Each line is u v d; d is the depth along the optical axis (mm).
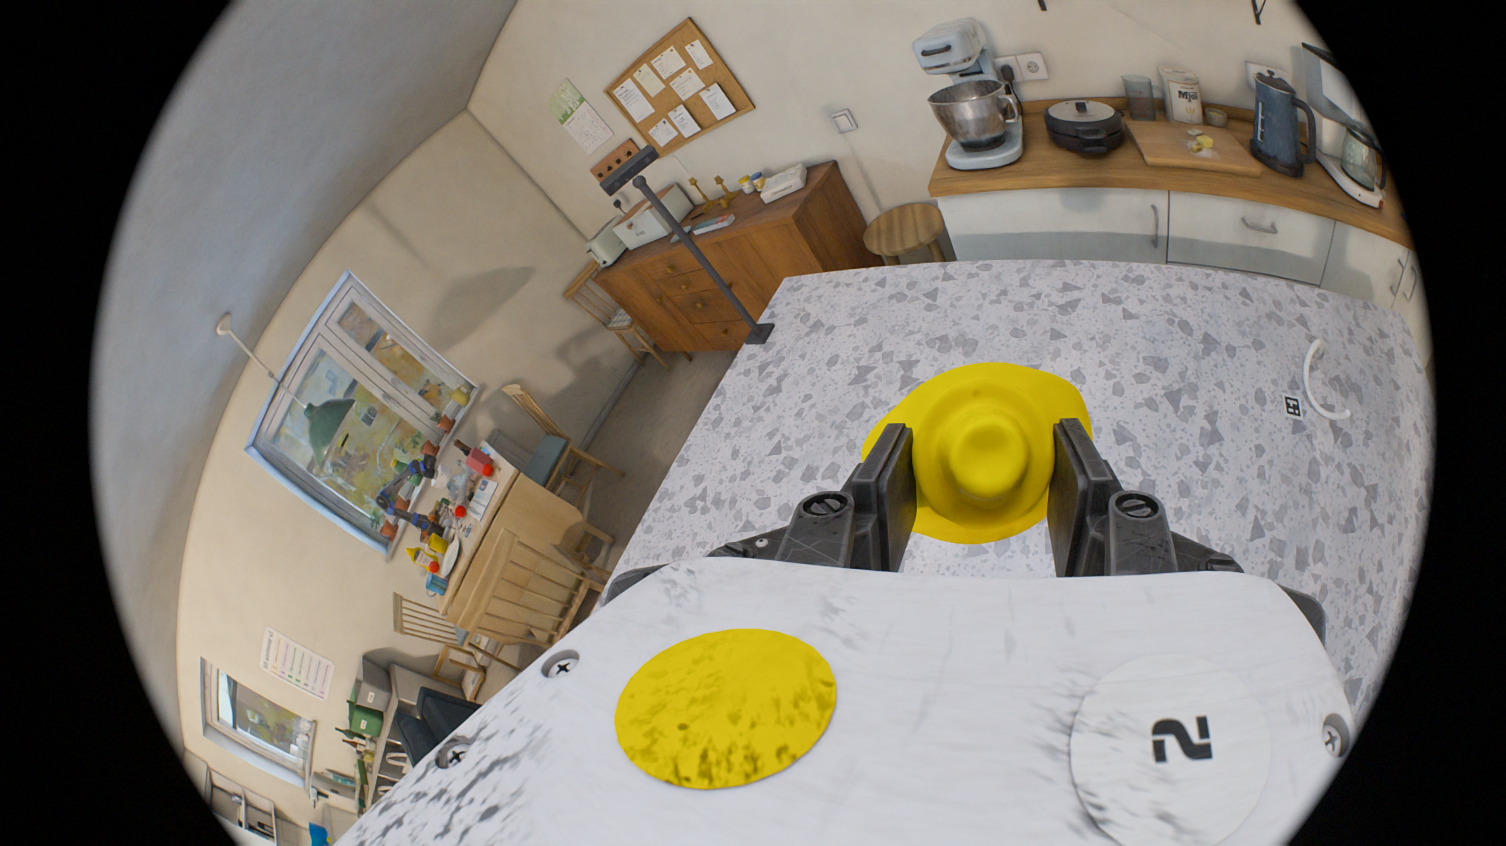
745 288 1753
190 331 404
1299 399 233
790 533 77
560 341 2708
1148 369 441
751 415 855
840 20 914
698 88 1353
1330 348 191
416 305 1910
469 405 2230
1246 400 308
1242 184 350
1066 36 604
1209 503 302
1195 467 336
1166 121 552
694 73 1290
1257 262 435
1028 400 95
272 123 356
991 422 82
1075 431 83
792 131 1407
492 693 1968
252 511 1074
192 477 633
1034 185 730
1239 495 273
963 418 93
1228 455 305
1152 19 369
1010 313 646
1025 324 616
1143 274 511
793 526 79
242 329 846
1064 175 664
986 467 84
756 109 1372
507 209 2244
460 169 1922
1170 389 404
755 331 984
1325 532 143
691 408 2493
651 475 2331
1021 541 447
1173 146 485
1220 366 356
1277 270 393
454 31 895
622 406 2989
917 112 1111
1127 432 424
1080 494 65
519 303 2441
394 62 736
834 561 66
